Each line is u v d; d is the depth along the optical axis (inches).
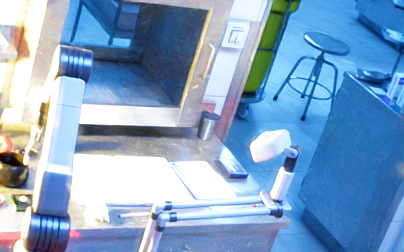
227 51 115.96
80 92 70.14
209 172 108.62
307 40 220.37
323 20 317.29
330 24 315.22
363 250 155.29
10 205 89.14
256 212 73.67
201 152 113.11
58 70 69.36
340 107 165.45
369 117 158.09
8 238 85.60
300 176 194.63
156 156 108.47
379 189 152.18
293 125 219.86
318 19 316.48
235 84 119.49
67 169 69.62
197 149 113.56
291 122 221.24
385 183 150.87
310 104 236.56
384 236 153.78
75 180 96.54
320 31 303.14
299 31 295.56
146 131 113.96
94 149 105.39
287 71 255.22
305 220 175.70
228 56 116.48
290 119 222.84
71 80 69.88
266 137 73.35
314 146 211.86
